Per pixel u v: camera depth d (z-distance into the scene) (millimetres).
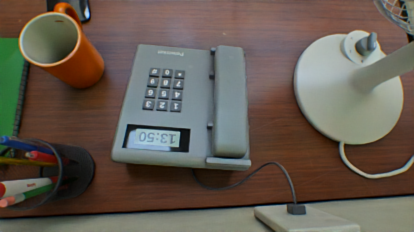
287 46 425
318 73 392
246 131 288
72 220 318
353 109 377
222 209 359
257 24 429
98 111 371
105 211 343
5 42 369
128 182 354
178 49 383
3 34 384
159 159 295
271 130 390
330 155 390
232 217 303
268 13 436
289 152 385
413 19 1265
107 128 367
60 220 320
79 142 359
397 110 399
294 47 426
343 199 394
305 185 376
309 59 403
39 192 227
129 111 320
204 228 256
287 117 397
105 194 347
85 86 367
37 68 377
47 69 292
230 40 417
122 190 351
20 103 359
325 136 396
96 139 362
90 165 351
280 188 372
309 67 398
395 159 398
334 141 395
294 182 375
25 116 360
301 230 194
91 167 343
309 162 384
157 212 354
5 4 395
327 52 403
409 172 396
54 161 260
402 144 405
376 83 344
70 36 348
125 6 413
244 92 308
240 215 312
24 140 246
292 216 237
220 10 428
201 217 310
